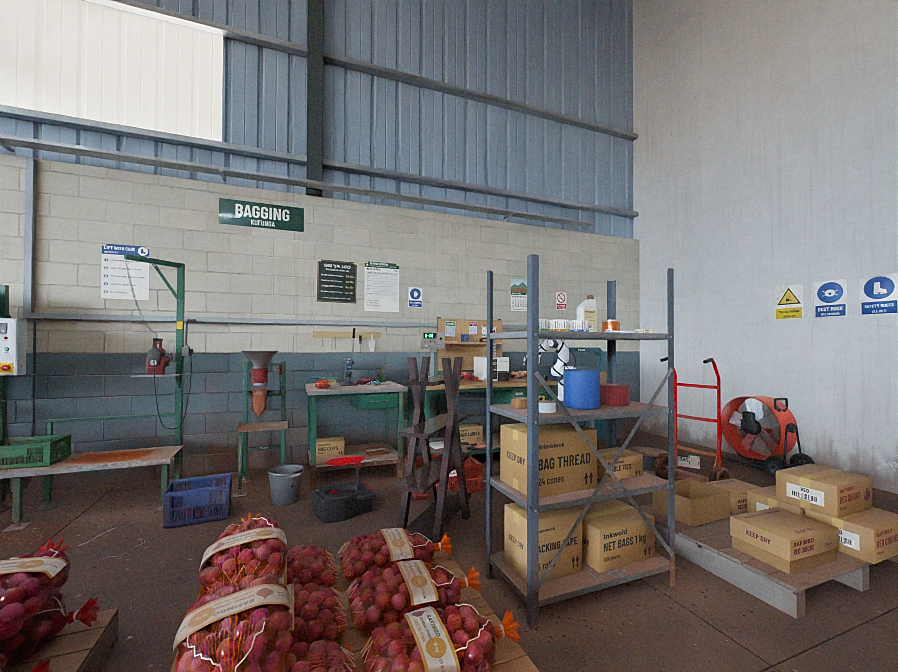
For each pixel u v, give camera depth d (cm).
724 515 263.8
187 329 354.9
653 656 164.5
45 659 143.9
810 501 233.0
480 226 507.1
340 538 263.9
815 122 403.9
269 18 429.2
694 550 234.8
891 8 353.2
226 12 414.6
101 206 364.1
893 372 350.1
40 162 348.5
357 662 142.9
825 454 394.1
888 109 354.4
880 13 359.8
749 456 424.3
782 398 401.8
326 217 437.2
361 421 448.7
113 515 298.1
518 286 526.5
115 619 169.2
